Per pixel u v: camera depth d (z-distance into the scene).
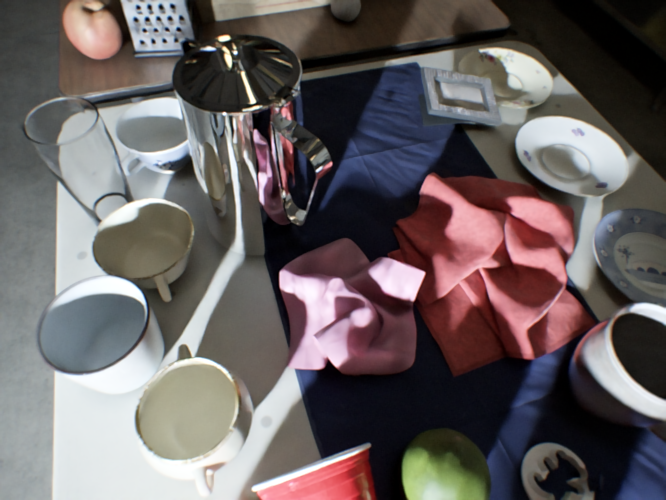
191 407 0.408
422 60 0.729
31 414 1.103
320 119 0.639
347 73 0.701
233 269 0.499
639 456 0.403
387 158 0.601
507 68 0.712
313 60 0.725
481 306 0.471
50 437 1.076
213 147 0.379
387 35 0.766
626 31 2.172
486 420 0.415
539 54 0.751
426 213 0.538
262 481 0.383
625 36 2.147
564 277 0.477
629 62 2.028
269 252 0.499
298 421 0.411
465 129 0.640
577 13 2.251
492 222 0.486
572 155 0.611
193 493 0.376
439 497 0.320
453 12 0.816
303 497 0.304
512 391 0.432
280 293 0.483
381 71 0.707
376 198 0.561
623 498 0.384
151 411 0.383
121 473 0.382
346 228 0.534
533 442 0.407
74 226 0.523
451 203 0.507
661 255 0.523
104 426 0.403
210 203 0.452
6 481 1.022
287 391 0.426
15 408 1.110
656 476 0.395
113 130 0.614
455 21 0.799
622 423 0.372
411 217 0.543
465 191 0.554
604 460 0.400
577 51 2.063
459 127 0.640
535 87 0.681
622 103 1.862
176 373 0.393
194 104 0.349
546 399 0.429
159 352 0.408
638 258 0.519
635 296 0.476
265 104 0.350
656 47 1.763
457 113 0.603
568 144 0.622
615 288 0.502
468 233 0.499
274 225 0.466
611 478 0.392
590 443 0.408
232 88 0.352
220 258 0.506
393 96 0.674
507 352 0.437
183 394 0.406
